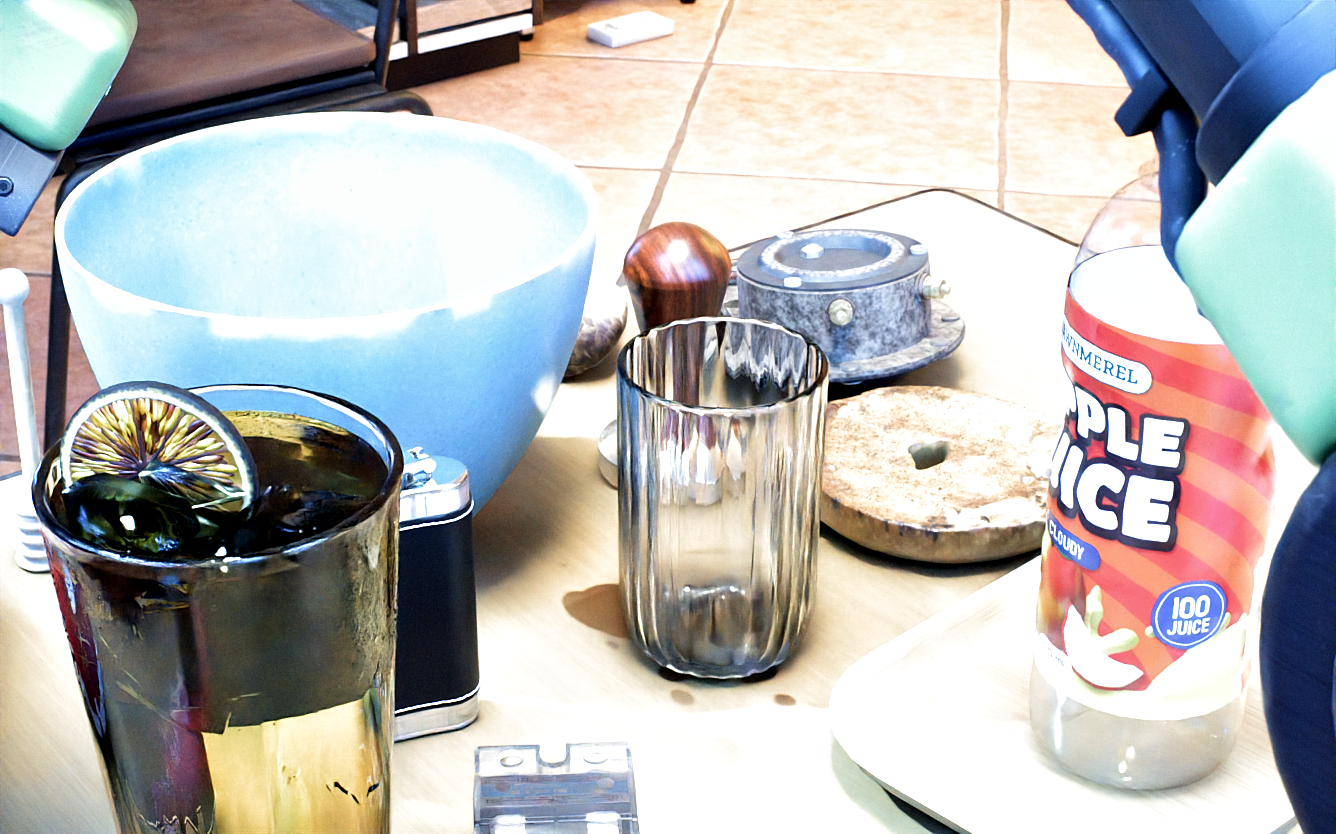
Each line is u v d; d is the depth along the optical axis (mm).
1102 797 670
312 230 854
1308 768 252
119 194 800
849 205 2971
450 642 690
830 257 917
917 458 836
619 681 731
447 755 695
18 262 2807
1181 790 672
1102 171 3087
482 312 704
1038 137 3200
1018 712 709
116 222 800
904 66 3465
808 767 691
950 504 792
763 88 3371
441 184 846
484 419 731
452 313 697
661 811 671
